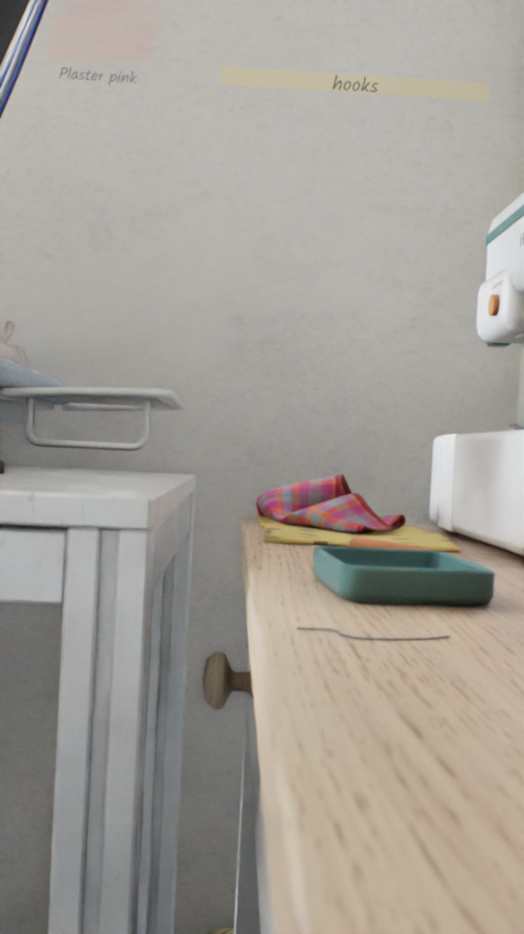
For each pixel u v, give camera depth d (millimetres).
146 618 452
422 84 1228
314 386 1229
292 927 114
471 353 1235
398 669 238
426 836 133
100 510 446
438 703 207
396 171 1229
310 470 1230
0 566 447
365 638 275
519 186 1234
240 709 1231
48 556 448
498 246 686
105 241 1218
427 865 124
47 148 1214
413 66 1228
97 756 454
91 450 1221
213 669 553
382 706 202
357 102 1226
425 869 122
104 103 1216
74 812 447
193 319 1223
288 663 239
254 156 1223
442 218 1232
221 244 1223
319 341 1229
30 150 1213
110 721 447
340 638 275
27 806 1224
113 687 447
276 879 145
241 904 758
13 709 1222
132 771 448
